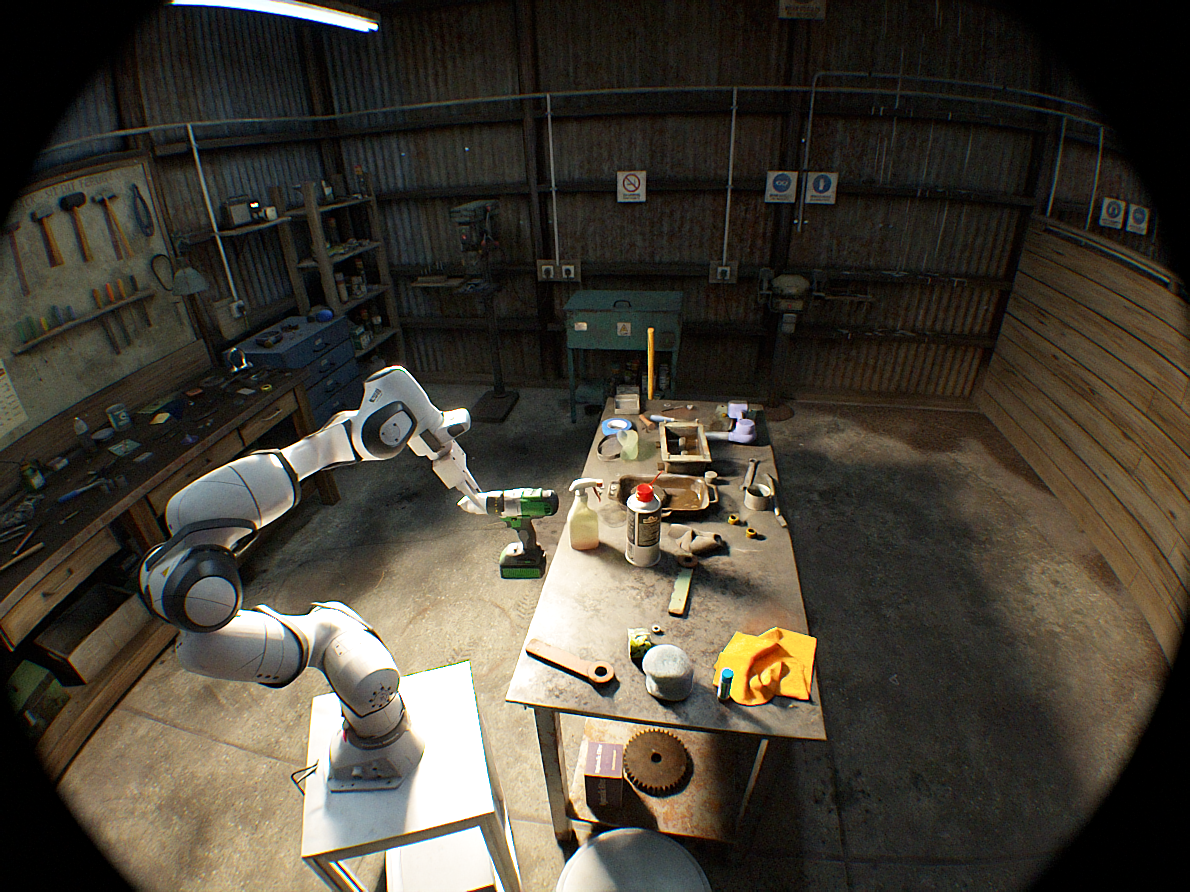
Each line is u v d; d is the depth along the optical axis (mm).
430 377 4900
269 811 1735
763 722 1123
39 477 1966
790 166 3508
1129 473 2395
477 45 3556
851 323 4092
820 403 4266
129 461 2138
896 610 2427
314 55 3638
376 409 959
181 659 727
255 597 2653
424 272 4362
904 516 3012
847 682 2122
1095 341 2681
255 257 3534
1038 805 1587
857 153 3482
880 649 2248
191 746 1935
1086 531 2699
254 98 3307
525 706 1235
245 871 1549
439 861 1405
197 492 729
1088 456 2726
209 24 2781
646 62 3443
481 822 1040
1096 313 2674
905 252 3746
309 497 3412
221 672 750
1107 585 2420
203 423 2415
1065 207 3212
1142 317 2277
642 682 1225
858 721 1969
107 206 2244
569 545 1642
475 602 2595
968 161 3347
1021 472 3323
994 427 3842
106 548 1864
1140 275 2268
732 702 1169
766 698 1164
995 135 3226
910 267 3799
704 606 1414
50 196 1952
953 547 2764
